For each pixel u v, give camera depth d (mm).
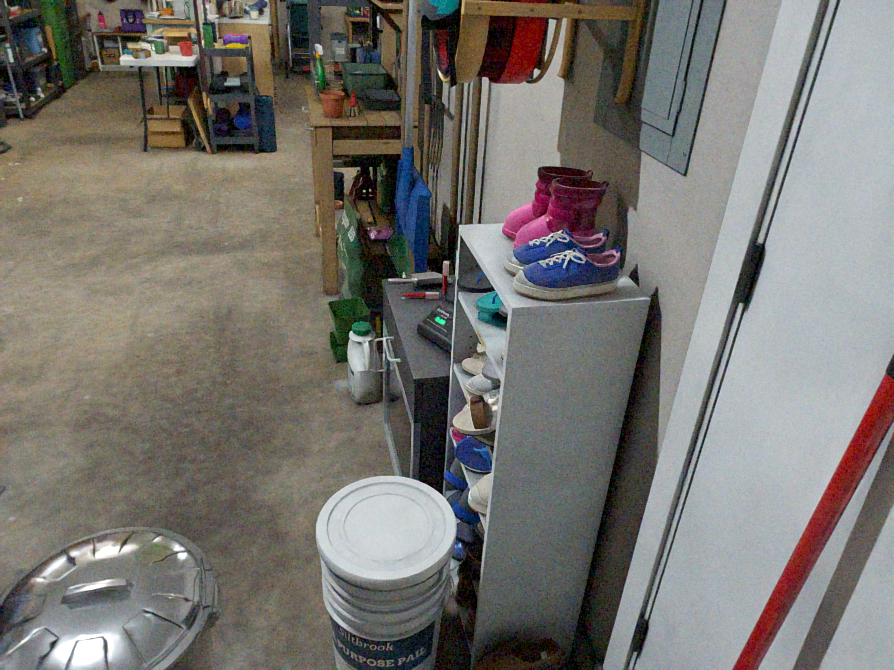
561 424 1365
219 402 2709
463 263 1569
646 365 1336
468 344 1687
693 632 1235
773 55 914
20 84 6214
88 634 1249
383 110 3376
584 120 1535
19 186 4767
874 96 777
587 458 1431
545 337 1246
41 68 6795
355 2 3712
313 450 2485
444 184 2967
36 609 1294
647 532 1352
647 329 1322
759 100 947
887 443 793
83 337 3081
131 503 2213
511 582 1584
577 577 1630
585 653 1697
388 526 1541
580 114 1553
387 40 3756
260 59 6671
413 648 1580
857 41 795
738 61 1004
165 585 1357
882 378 754
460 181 2686
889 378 737
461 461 1595
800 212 903
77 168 5178
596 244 1344
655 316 1289
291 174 5313
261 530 2141
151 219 4356
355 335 2683
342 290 3195
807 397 914
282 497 2271
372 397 2734
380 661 1574
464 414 1430
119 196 4693
